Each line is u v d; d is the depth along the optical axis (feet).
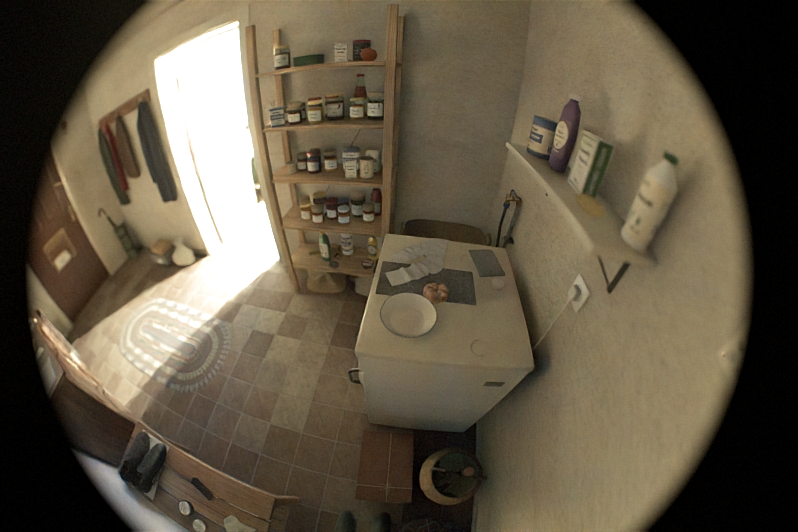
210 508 1.805
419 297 2.735
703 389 0.552
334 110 3.716
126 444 2.172
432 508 3.107
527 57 3.016
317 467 3.586
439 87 3.832
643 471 0.740
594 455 1.266
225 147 7.292
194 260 7.390
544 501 1.588
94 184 5.068
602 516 0.846
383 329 2.580
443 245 3.618
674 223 0.936
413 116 4.284
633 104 1.130
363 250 6.395
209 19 2.780
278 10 2.887
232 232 8.642
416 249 3.472
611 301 1.576
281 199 5.901
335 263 5.914
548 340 2.529
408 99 4.071
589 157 1.482
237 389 4.503
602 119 1.584
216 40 6.687
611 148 1.314
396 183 5.147
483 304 2.853
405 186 5.312
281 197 5.862
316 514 2.937
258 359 5.093
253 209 9.895
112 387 3.674
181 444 3.336
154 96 3.855
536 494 1.767
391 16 2.386
